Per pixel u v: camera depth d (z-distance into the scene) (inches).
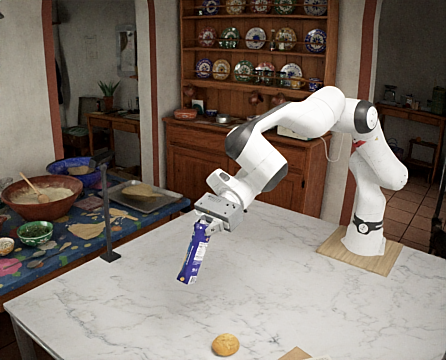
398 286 49.59
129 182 90.82
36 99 103.55
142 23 125.71
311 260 57.19
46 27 98.76
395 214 141.42
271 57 119.44
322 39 105.37
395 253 56.75
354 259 55.98
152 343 42.96
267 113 40.86
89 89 188.50
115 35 164.47
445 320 41.88
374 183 53.52
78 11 175.46
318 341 41.63
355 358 38.61
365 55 99.23
